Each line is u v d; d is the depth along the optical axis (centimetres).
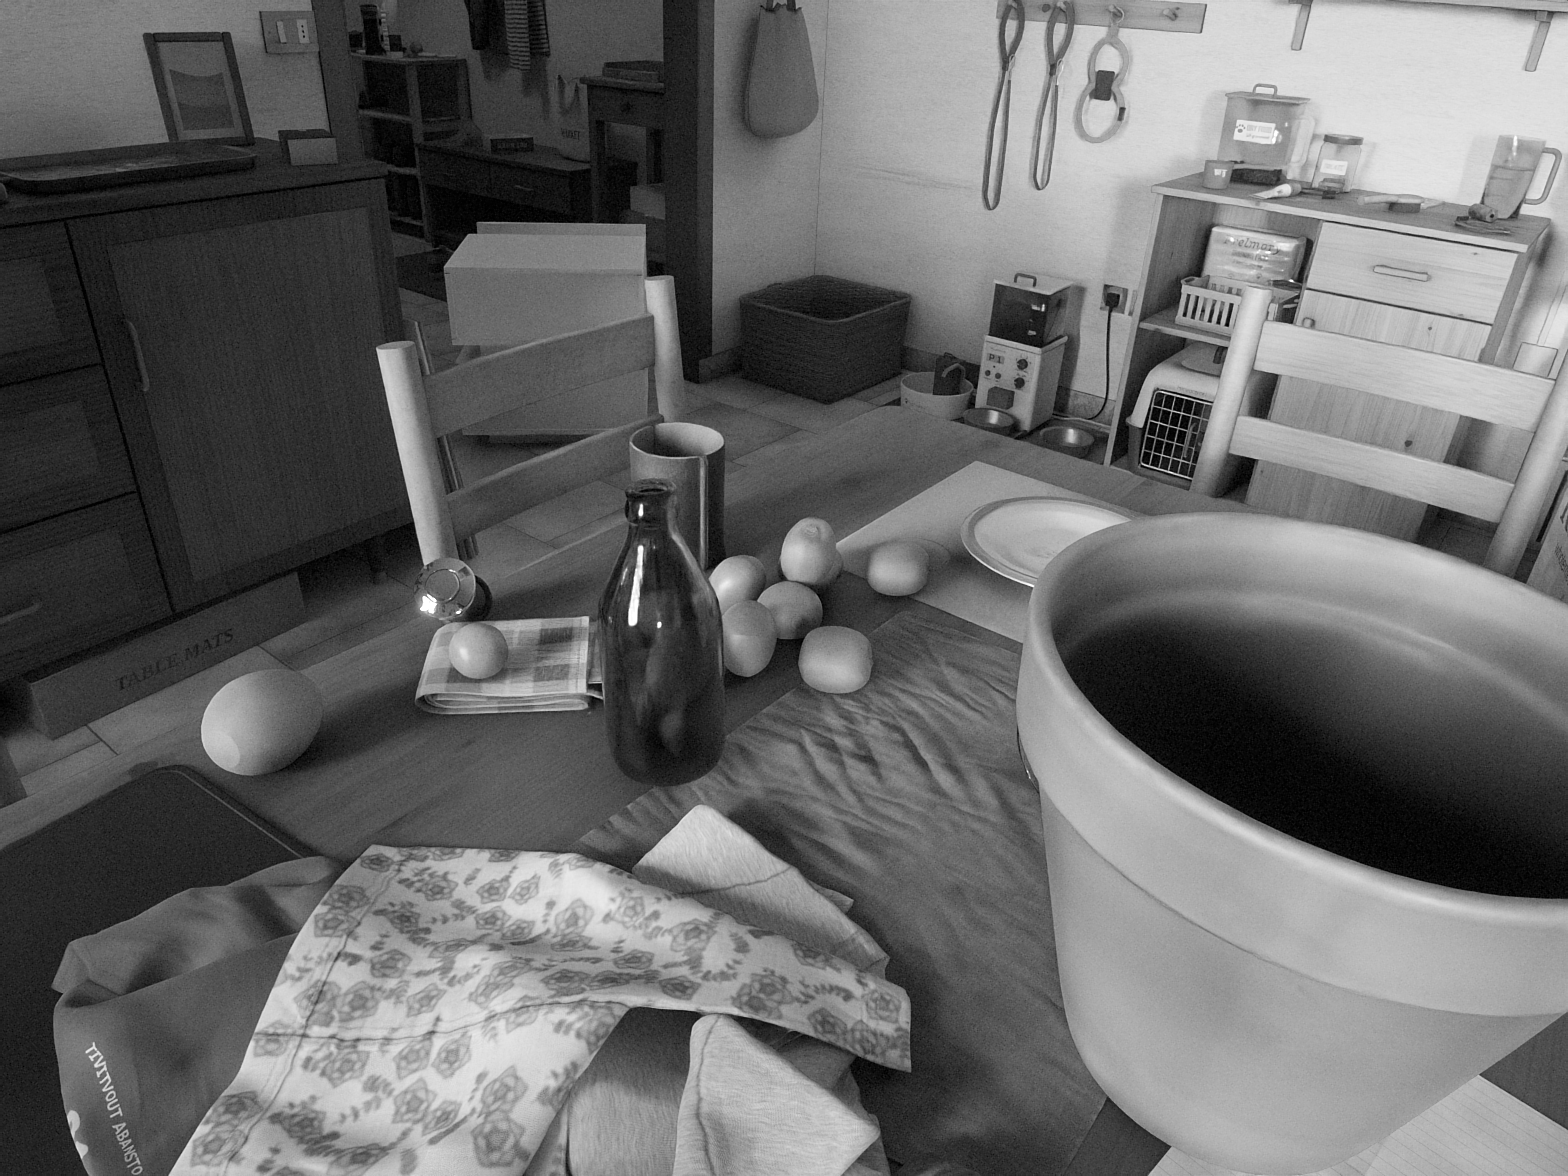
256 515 194.5
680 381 120.9
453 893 55.4
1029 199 321.0
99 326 163.1
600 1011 43.8
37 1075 45.4
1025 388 313.5
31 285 153.8
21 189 158.9
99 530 173.4
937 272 349.7
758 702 71.8
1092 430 325.8
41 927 52.4
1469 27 240.0
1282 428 128.0
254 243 177.5
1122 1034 42.2
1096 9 287.1
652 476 82.1
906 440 113.4
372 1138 41.9
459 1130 40.5
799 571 78.3
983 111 319.5
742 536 92.7
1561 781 42.6
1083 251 316.7
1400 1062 34.8
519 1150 40.2
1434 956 29.9
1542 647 44.1
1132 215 303.9
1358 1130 39.4
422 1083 43.6
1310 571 49.8
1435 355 116.8
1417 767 48.5
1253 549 49.8
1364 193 259.1
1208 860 32.3
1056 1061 48.4
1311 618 50.2
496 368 103.1
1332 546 49.0
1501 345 259.6
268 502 195.6
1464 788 46.7
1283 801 52.7
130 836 58.1
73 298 158.9
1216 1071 38.9
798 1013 46.5
